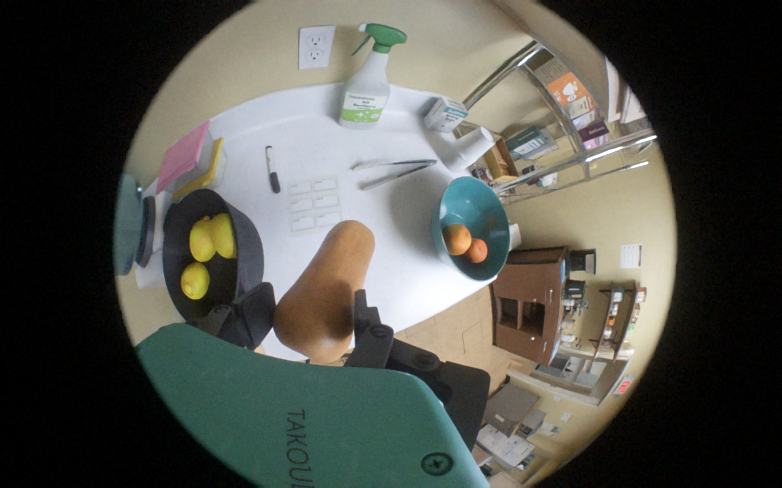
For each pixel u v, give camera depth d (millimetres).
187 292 114
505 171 525
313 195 310
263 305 73
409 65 237
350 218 335
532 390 1218
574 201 852
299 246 293
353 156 348
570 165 194
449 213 414
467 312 1546
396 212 372
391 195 372
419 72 264
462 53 185
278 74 152
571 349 827
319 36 99
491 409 1342
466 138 337
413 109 402
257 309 66
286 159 292
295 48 107
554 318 872
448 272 406
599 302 617
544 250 1268
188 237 155
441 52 190
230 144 228
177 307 85
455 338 1470
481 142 311
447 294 399
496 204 367
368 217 348
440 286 394
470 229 430
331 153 330
